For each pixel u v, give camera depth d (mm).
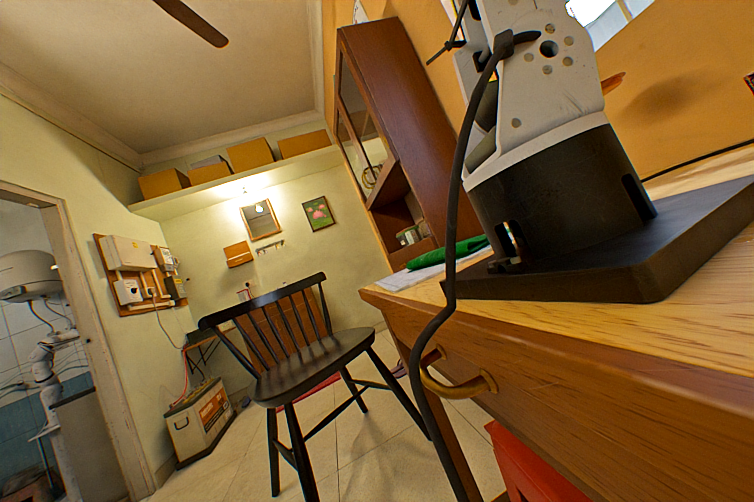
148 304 2137
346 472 1109
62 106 1997
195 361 2474
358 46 1098
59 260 1685
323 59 2460
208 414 1951
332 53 2167
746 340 63
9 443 2300
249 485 1289
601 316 99
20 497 2024
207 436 1853
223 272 2839
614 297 103
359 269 3112
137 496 1553
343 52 1123
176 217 2845
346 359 984
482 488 811
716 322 73
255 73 2417
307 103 3092
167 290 2457
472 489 585
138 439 1630
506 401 208
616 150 144
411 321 268
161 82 2142
